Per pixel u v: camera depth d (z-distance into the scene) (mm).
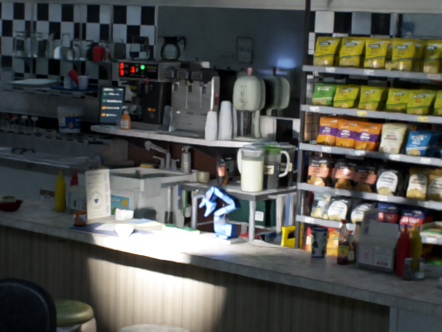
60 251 6271
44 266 6362
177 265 5742
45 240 6340
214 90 7973
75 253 6198
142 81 8272
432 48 6846
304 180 7745
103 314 6100
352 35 7416
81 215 6085
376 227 5326
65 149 8735
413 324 4775
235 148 8061
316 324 5238
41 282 6388
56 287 6314
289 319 5332
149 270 5865
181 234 6004
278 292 5360
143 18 8541
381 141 6756
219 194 5863
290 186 7461
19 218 6299
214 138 7782
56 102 9191
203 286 5646
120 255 5987
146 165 8380
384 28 7264
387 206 6780
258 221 7473
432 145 6672
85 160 8460
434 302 4718
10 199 6475
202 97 8021
